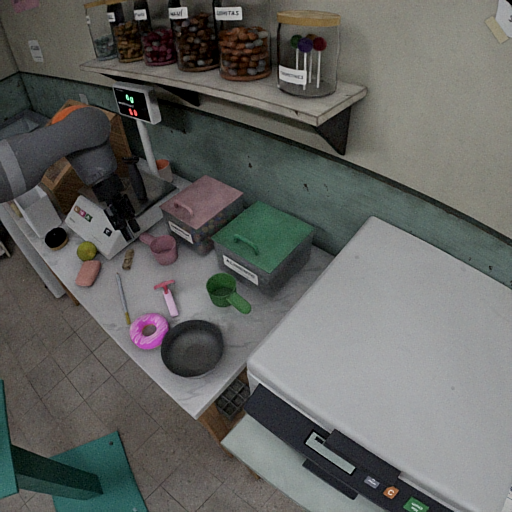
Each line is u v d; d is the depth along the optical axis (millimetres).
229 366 796
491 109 474
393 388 475
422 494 408
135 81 1077
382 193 766
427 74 518
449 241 714
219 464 1370
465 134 541
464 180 601
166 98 1069
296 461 727
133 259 1036
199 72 705
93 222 1066
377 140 687
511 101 437
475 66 445
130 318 894
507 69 407
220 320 882
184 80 673
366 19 518
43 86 1748
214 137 1043
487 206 595
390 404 459
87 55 1206
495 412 426
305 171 888
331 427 463
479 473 370
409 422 438
